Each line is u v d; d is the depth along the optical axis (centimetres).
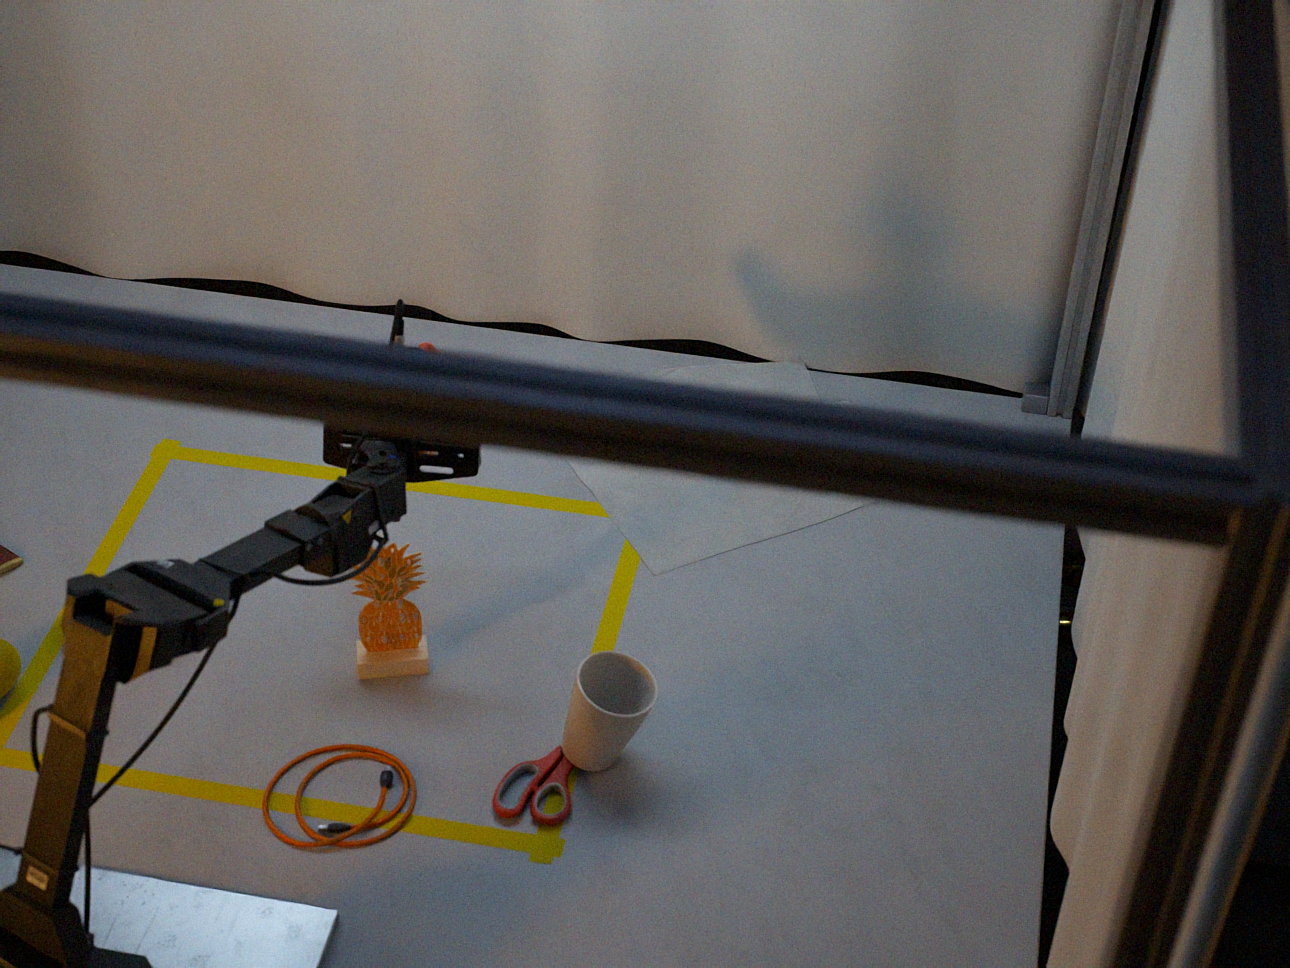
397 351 90.5
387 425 90.4
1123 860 137.8
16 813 193.2
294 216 248.5
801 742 201.5
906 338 243.5
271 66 235.3
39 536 222.3
